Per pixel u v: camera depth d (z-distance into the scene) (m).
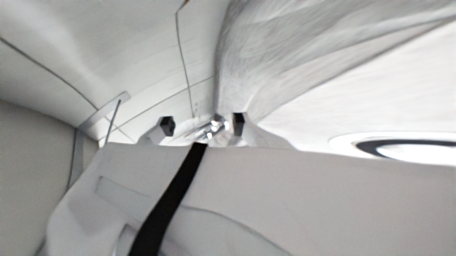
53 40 0.109
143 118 0.272
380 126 0.224
